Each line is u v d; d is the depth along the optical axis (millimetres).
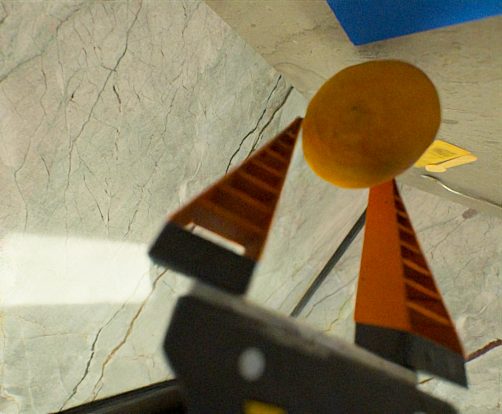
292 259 558
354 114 92
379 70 89
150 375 516
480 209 418
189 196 322
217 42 241
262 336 54
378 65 90
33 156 216
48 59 188
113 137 240
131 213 293
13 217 233
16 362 325
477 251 424
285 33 198
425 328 99
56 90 200
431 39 129
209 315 52
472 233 436
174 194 309
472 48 121
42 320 311
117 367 443
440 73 150
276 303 643
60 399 411
